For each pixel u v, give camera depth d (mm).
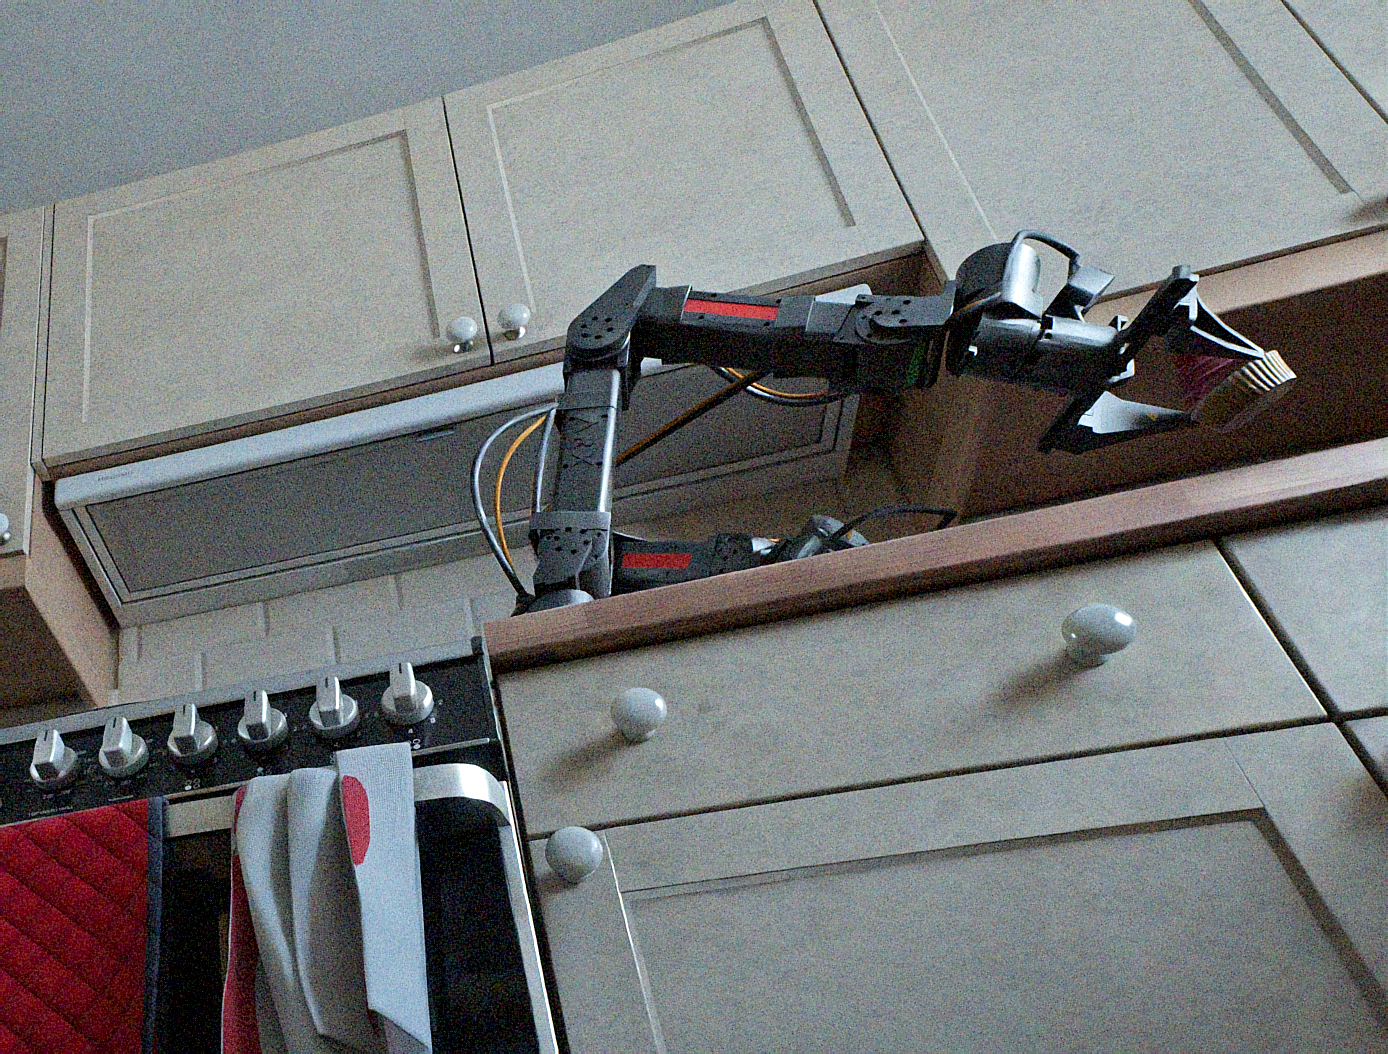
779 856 935
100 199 2061
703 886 940
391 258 1825
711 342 1290
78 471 1789
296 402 1712
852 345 1213
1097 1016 842
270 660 1890
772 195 1698
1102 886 883
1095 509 1006
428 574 1906
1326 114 1532
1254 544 985
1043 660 972
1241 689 929
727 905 930
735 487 1820
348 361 1726
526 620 1076
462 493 1799
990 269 1207
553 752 1024
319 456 1729
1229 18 1647
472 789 937
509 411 1686
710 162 1761
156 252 1964
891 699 982
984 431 1543
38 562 1726
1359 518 978
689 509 1849
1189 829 891
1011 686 966
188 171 2043
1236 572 982
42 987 908
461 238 1801
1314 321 1528
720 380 1669
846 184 1666
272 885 876
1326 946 838
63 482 1782
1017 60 1711
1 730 1150
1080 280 1217
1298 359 1569
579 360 1298
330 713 1019
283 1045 832
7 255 2040
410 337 1729
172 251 1956
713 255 1668
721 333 1276
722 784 976
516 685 1067
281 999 810
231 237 1939
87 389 1832
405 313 1757
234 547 1861
